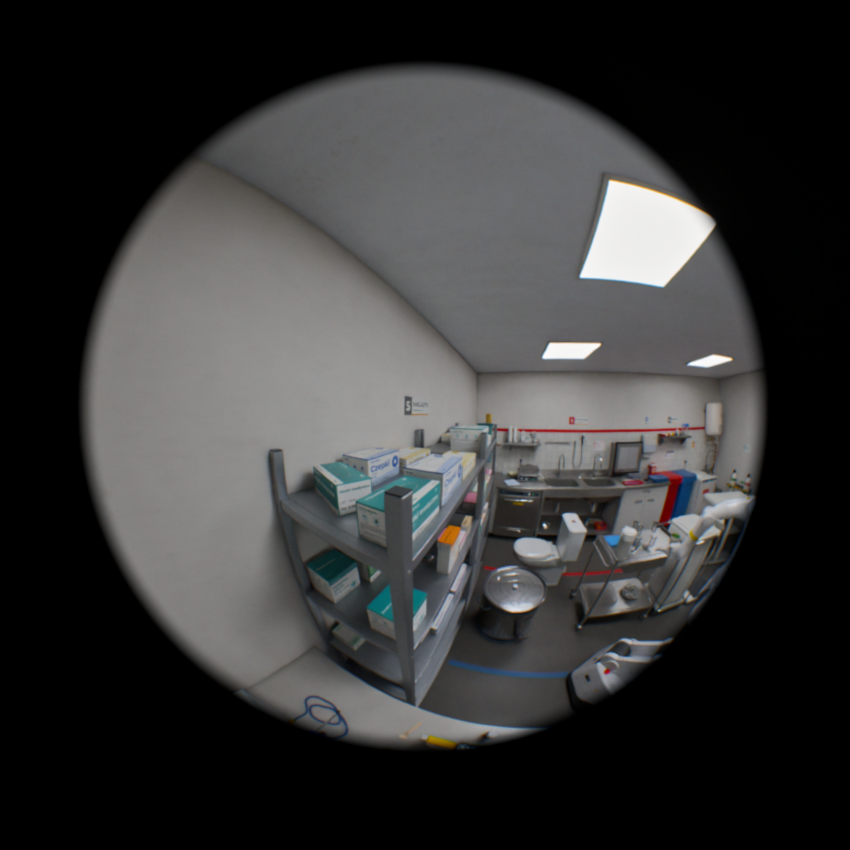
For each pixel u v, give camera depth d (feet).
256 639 0.622
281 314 1.462
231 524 0.965
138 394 0.394
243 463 1.176
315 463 1.888
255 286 1.158
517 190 1.087
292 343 1.619
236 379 1.142
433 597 1.549
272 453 1.380
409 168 0.975
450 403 6.218
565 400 8.666
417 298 3.547
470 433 3.798
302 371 1.753
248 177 0.562
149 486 0.408
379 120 0.436
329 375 2.082
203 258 0.642
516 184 1.017
